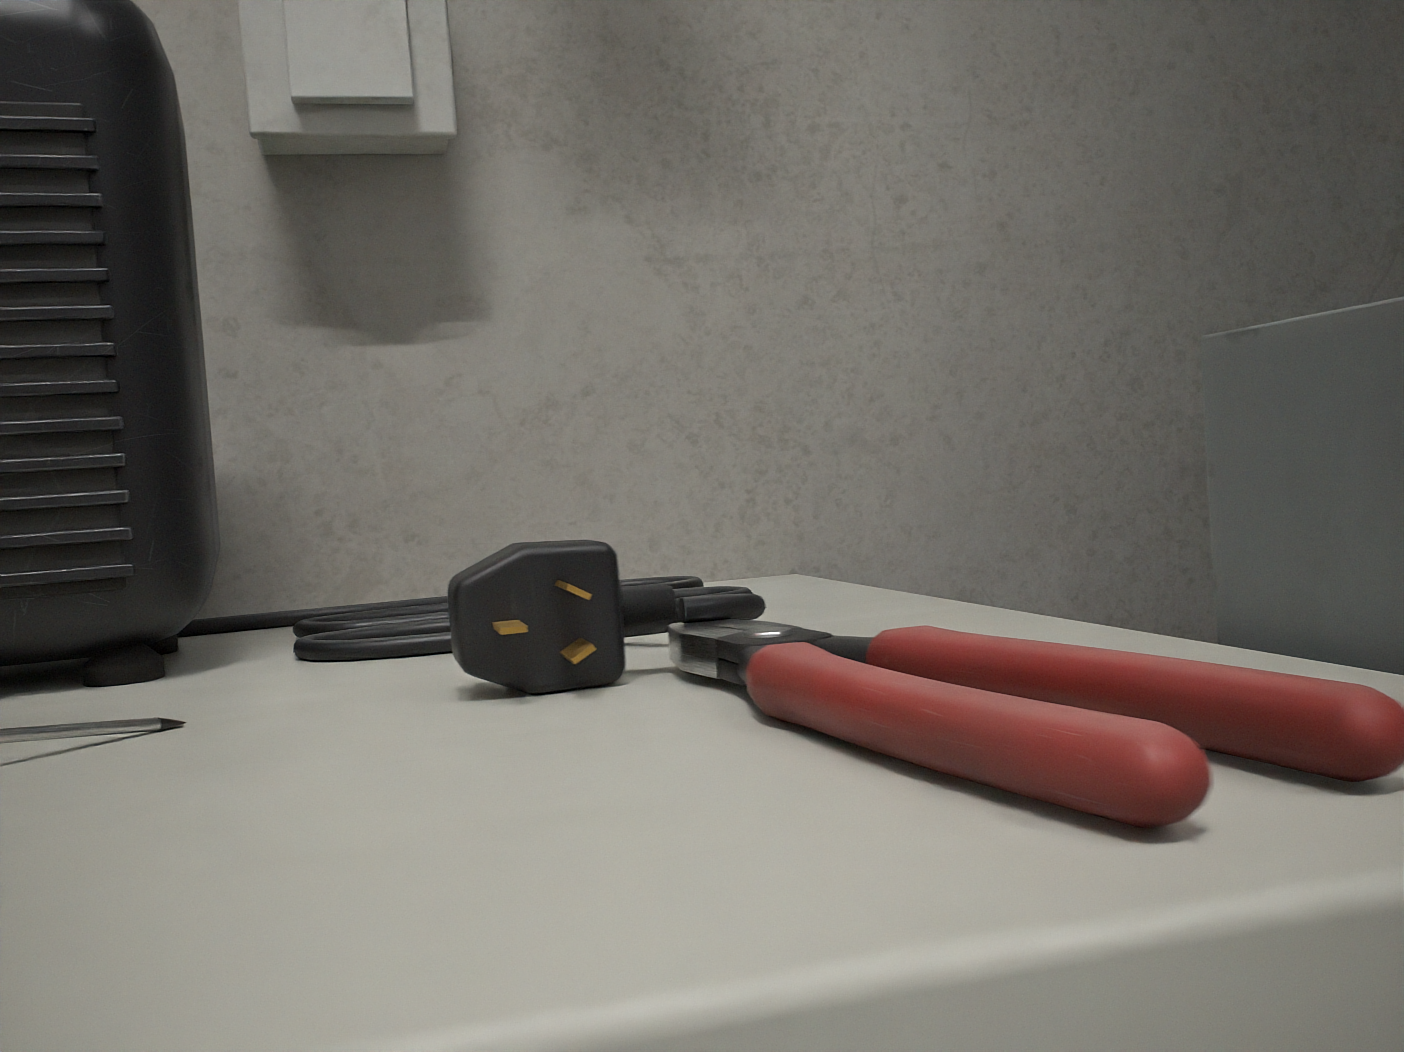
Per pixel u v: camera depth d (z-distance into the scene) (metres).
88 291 0.394
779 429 0.659
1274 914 0.151
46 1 0.394
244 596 0.596
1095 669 0.236
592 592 0.332
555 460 0.631
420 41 0.571
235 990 0.144
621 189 0.637
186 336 0.422
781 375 0.659
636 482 0.641
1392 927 0.154
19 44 0.388
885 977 0.139
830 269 0.665
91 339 0.395
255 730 0.310
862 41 0.667
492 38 0.620
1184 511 0.719
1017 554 0.694
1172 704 0.218
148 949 0.160
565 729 0.283
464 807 0.219
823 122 0.662
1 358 0.385
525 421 0.627
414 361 0.613
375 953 0.152
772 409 0.658
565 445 0.632
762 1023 0.135
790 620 0.456
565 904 0.165
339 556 0.606
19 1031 0.137
